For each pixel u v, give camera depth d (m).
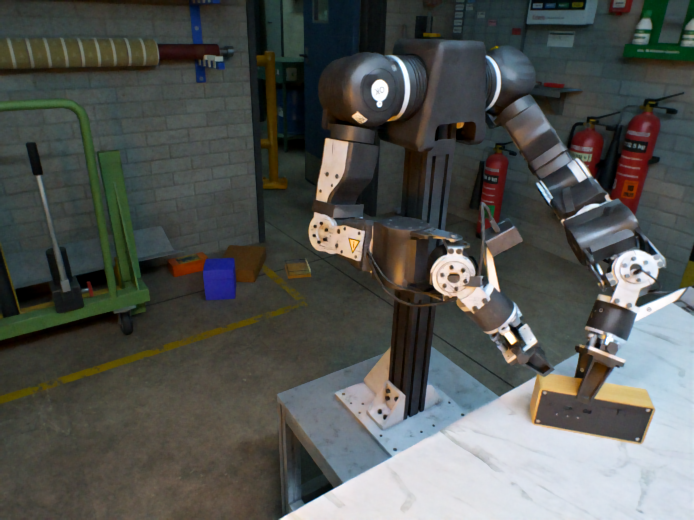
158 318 2.317
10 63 2.005
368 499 0.604
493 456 0.669
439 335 2.240
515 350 0.600
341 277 2.738
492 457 0.667
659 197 2.494
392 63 0.712
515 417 0.738
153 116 2.518
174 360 2.031
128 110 2.441
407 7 3.156
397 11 3.124
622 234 0.728
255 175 2.972
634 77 2.463
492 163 3.063
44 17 2.119
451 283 0.621
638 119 2.355
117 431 1.670
